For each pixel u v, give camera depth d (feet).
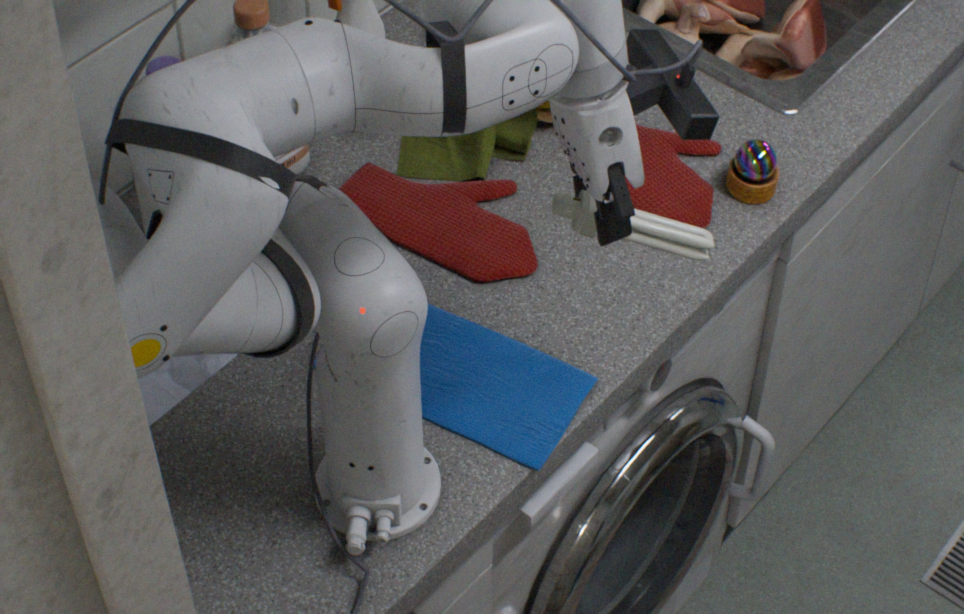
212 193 3.280
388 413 4.517
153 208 5.398
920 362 9.342
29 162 1.914
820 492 8.682
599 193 4.289
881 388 9.202
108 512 2.403
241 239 3.369
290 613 4.681
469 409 5.211
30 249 1.989
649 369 5.464
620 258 5.716
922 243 8.221
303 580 4.763
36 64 1.845
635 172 4.278
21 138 1.883
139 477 2.426
